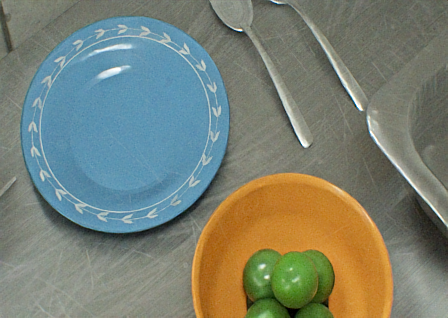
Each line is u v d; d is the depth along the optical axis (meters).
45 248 0.619
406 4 0.702
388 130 0.579
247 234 0.595
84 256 0.617
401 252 0.618
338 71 0.668
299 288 0.537
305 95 0.668
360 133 0.656
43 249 0.619
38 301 0.603
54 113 0.650
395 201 0.634
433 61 0.601
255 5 0.701
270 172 0.643
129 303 0.603
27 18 0.685
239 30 0.692
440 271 0.612
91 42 0.671
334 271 0.595
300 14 0.684
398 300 0.604
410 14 0.698
